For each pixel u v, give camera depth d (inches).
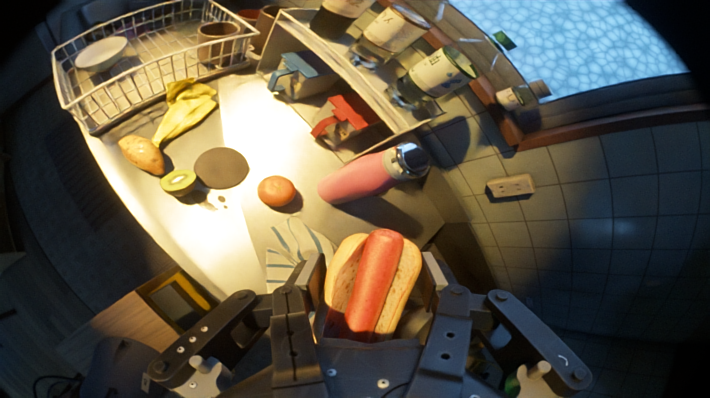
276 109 14.75
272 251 14.29
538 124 10.46
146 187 10.77
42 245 19.71
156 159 9.89
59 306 20.61
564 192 11.18
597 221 10.00
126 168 9.97
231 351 2.66
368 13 8.96
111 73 7.10
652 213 5.53
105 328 11.63
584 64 4.62
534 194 13.38
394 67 12.74
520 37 6.20
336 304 4.60
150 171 10.09
